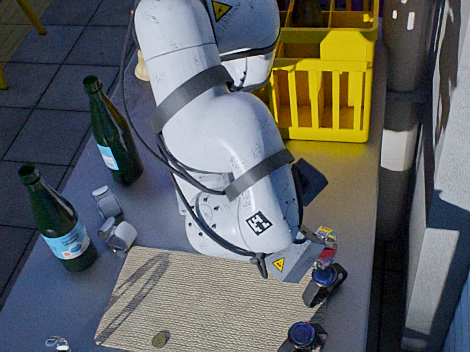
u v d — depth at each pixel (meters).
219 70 0.592
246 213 0.579
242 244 0.595
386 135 1.471
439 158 1.002
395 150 1.498
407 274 1.563
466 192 1.039
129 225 0.979
